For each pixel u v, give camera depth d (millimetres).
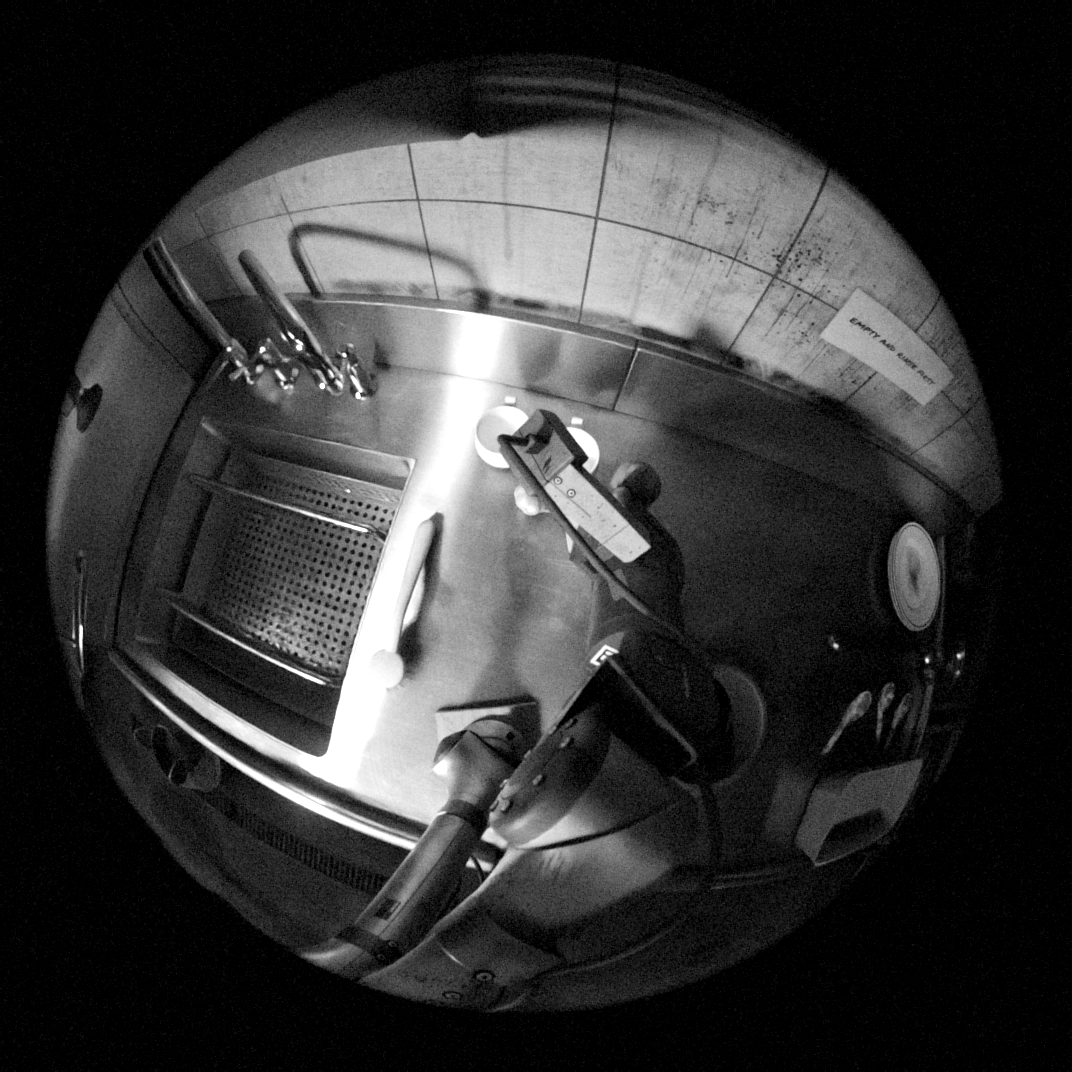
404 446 625
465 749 385
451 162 293
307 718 654
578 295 455
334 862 1136
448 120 204
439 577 573
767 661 544
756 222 272
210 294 524
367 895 1097
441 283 482
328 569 777
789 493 616
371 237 410
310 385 658
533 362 579
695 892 100
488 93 197
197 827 1088
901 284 223
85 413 265
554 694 534
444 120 199
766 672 540
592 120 219
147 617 568
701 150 217
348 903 1074
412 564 545
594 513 267
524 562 581
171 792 1124
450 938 93
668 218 311
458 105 198
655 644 202
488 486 609
